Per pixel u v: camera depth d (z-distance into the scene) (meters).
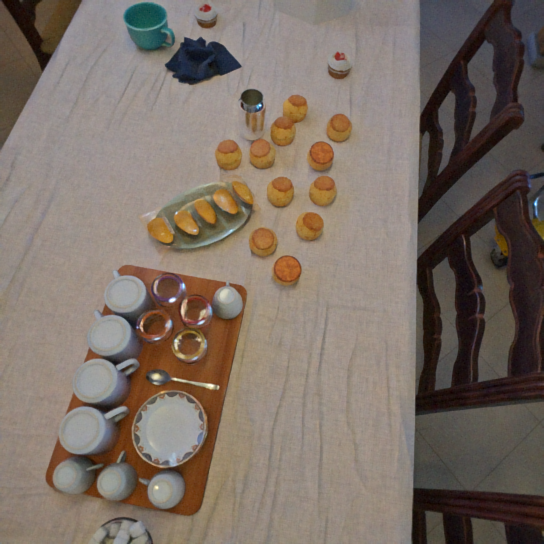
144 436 0.733
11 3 1.431
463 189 2.004
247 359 0.857
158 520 0.735
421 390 1.076
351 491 0.765
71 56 1.139
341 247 0.973
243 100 1.034
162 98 1.122
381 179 1.045
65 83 1.104
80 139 1.050
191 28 1.237
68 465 0.686
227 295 0.823
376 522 0.739
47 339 0.849
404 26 1.269
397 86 1.168
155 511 0.740
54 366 0.829
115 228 0.959
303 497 0.763
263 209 1.004
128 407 0.788
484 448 1.539
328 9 1.250
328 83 1.180
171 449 0.729
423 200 1.274
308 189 1.034
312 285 0.931
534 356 0.723
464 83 1.228
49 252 0.925
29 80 2.119
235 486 0.764
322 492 0.767
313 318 0.900
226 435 0.798
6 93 2.076
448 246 1.065
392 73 1.192
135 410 0.786
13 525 0.718
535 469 1.519
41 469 0.755
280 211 1.004
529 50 2.417
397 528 0.731
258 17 1.274
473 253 1.867
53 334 0.854
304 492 0.766
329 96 1.161
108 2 1.243
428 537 1.412
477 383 0.831
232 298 0.821
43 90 1.080
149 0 1.277
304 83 1.175
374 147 1.089
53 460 0.743
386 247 0.964
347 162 1.073
